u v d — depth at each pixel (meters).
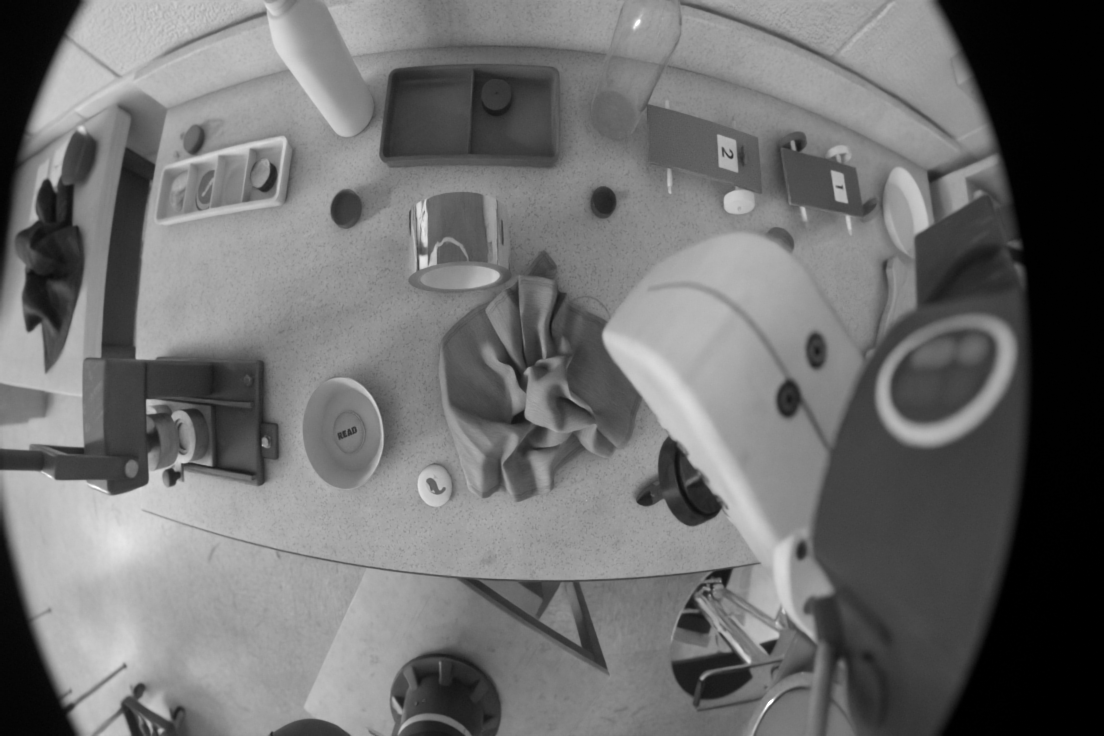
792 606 0.083
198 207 0.390
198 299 0.394
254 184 0.373
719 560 0.394
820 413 0.074
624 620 1.114
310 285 0.394
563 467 0.394
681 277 0.097
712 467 0.083
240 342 0.394
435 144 0.391
